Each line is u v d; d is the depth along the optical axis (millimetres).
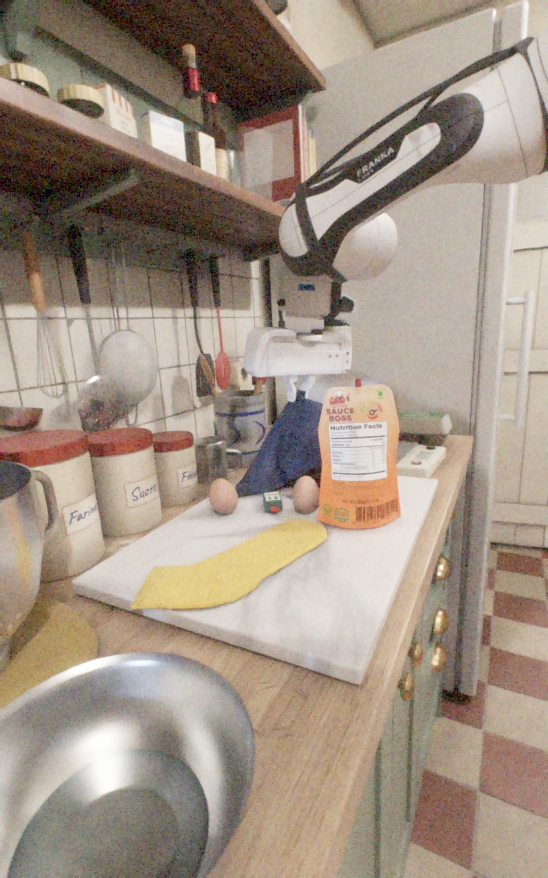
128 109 694
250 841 265
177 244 1028
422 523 643
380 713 360
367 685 375
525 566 2171
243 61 963
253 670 399
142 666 318
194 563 536
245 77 1024
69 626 420
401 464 854
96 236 809
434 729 1336
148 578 509
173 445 771
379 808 610
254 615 442
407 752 850
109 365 817
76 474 566
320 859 254
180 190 721
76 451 563
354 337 1289
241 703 272
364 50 2042
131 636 454
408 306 1198
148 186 692
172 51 915
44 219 714
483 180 463
